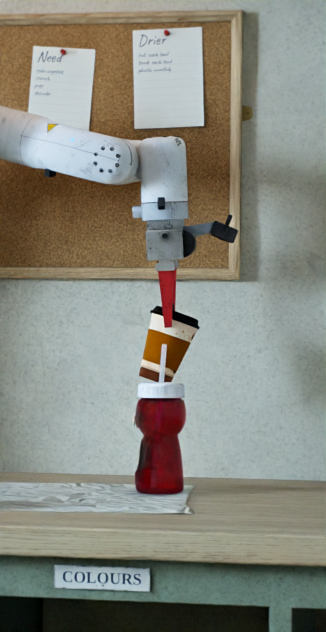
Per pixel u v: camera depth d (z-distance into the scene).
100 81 2.567
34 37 2.584
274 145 2.535
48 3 2.592
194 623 2.559
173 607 2.564
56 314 2.592
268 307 2.538
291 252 2.531
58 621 2.594
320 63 2.523
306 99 2.526
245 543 1.912
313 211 2.525
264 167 2.537
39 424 2.598
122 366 2.575
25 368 2.601
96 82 2.568
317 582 1.929
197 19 2.539
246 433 2.544
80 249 2.573
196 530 1.932
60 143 2.325
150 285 2.568
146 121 2.551
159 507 2.149
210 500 2.239
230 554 1.915
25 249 2.588
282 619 1.936
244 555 1.913
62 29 2.576
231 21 2.533
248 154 2.541
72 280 2.588
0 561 1.991
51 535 1.950
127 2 2.571
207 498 2.263
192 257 2.544
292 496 2.299
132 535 1.934
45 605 2.598
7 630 2.358
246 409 2.544
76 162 2.320
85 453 2.586
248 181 2.542
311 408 2.527
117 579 1.965
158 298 2.566
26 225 2.587
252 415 2.542
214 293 2.551
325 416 2.524
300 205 2.529
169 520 2.021
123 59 2.561
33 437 2.599
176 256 2.331
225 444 2.549
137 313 2.571
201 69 2.539
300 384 2.530
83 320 2.585
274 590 1.937
